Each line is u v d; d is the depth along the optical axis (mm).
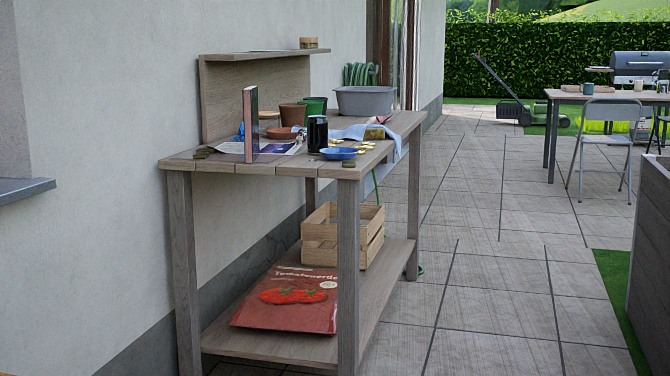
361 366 2453
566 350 2576
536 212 4593
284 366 2457
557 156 6728
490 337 2688
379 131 2275
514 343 2634
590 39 12308
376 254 3034
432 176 5789
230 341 2171
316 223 3051
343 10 4020
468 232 4128
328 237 2817
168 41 1991
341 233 1860
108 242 1745
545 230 4165
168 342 2097
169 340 2103
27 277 1452
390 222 4352
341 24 3992
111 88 1719
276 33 2900
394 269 2838
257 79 2605
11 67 1402
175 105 2055
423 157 6697
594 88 5606
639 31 12064
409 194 3214
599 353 2551
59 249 1552
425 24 7841
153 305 1993
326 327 2149
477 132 8423
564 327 2778
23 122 1425
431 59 8636
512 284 3263
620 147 7262
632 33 12101
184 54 2093
